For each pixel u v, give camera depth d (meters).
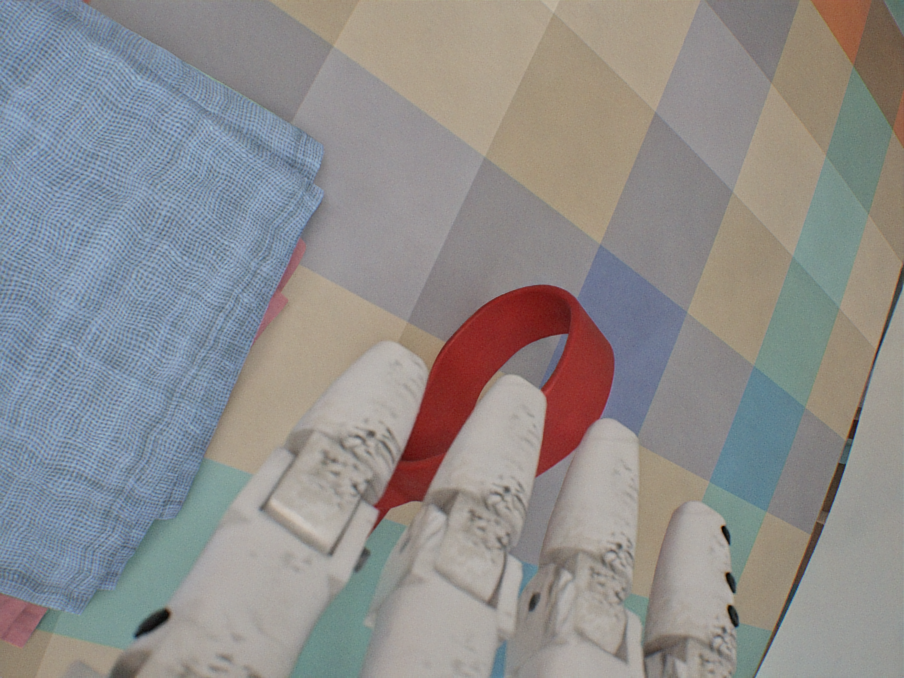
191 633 0.051
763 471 0.342
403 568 0.076
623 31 0.250
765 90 0.304
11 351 0.144
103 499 0.160
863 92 0.356
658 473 0.294
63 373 0.151
